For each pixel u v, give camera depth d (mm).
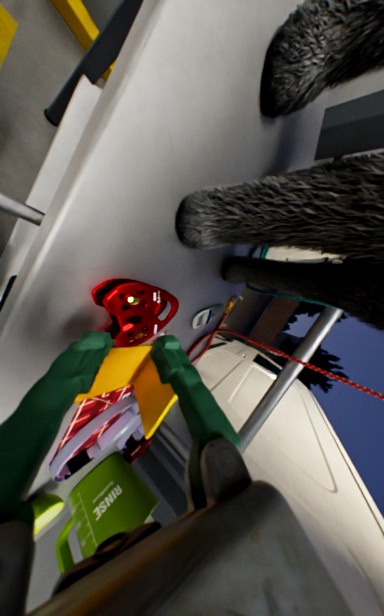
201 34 105
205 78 119
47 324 123
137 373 251
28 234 389
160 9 86
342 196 88
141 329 171
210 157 158
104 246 125
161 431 553
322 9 122
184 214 152
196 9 97
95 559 50
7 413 134
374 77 460
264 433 1055
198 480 56
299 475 839
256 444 920
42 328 121
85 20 416
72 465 230
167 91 106
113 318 157
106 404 237
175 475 447
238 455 61
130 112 98
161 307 212
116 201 116
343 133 393
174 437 538
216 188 135
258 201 114
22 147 470
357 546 629
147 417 184
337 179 90
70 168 102
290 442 1079
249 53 135
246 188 121
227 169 183
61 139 354
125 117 97
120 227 127
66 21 421
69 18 414
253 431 414
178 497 420
